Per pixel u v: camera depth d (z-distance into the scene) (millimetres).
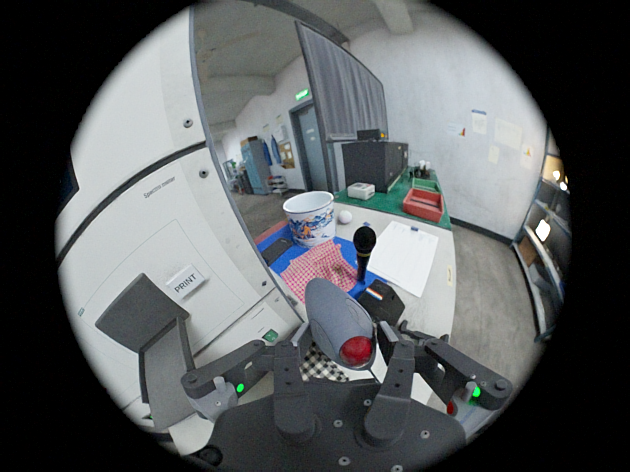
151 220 52
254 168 3670
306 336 93
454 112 679
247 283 129
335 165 2420
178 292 71
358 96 739
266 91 1951
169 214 62
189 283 78
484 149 631
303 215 409
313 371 181
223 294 109
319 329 98
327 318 99
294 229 467
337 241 492
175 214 65
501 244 799
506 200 619
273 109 2434
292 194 3609
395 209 604
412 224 484
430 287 262
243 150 3541
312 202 563
